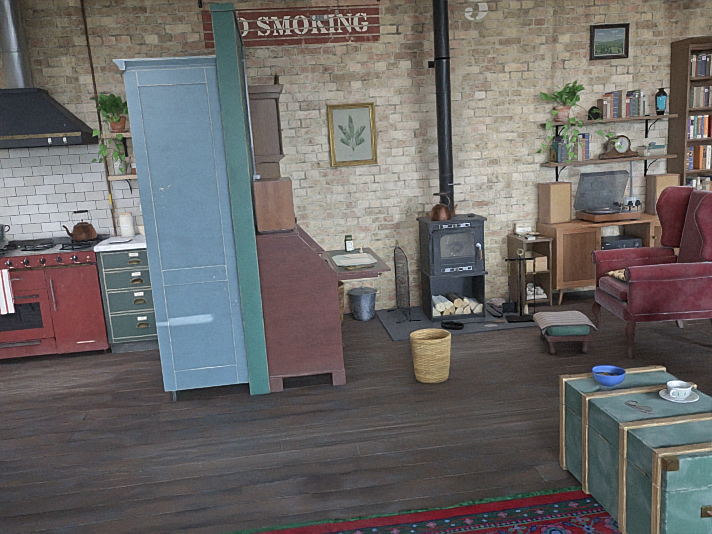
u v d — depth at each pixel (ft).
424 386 13.705
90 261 16.696
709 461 7.309
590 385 9.458
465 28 18.787
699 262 15.148
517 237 19.461
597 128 19.875
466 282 19.299
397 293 19.719
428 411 12.448
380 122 18.970
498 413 12.167
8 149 17.721
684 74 19.181
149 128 12.648
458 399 12.922
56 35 17.379
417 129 19.149
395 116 18.982
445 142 17.955
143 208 12.892
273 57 18.222
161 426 12.561
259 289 13.418
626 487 8.183
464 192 19.700
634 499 8.017
